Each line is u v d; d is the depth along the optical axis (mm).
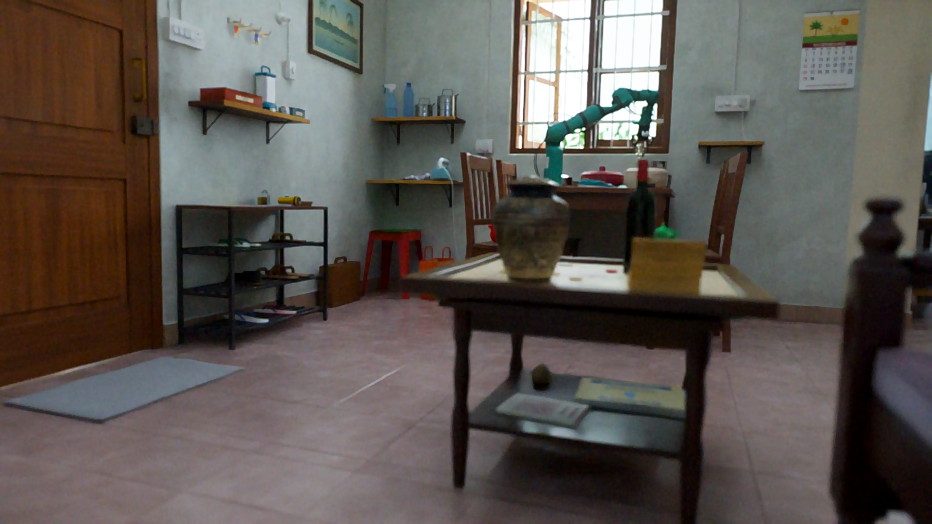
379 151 4504
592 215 4112
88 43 2300
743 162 2798
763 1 3685
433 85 4407
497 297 1269
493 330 1396
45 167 2169
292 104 3488
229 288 2654
